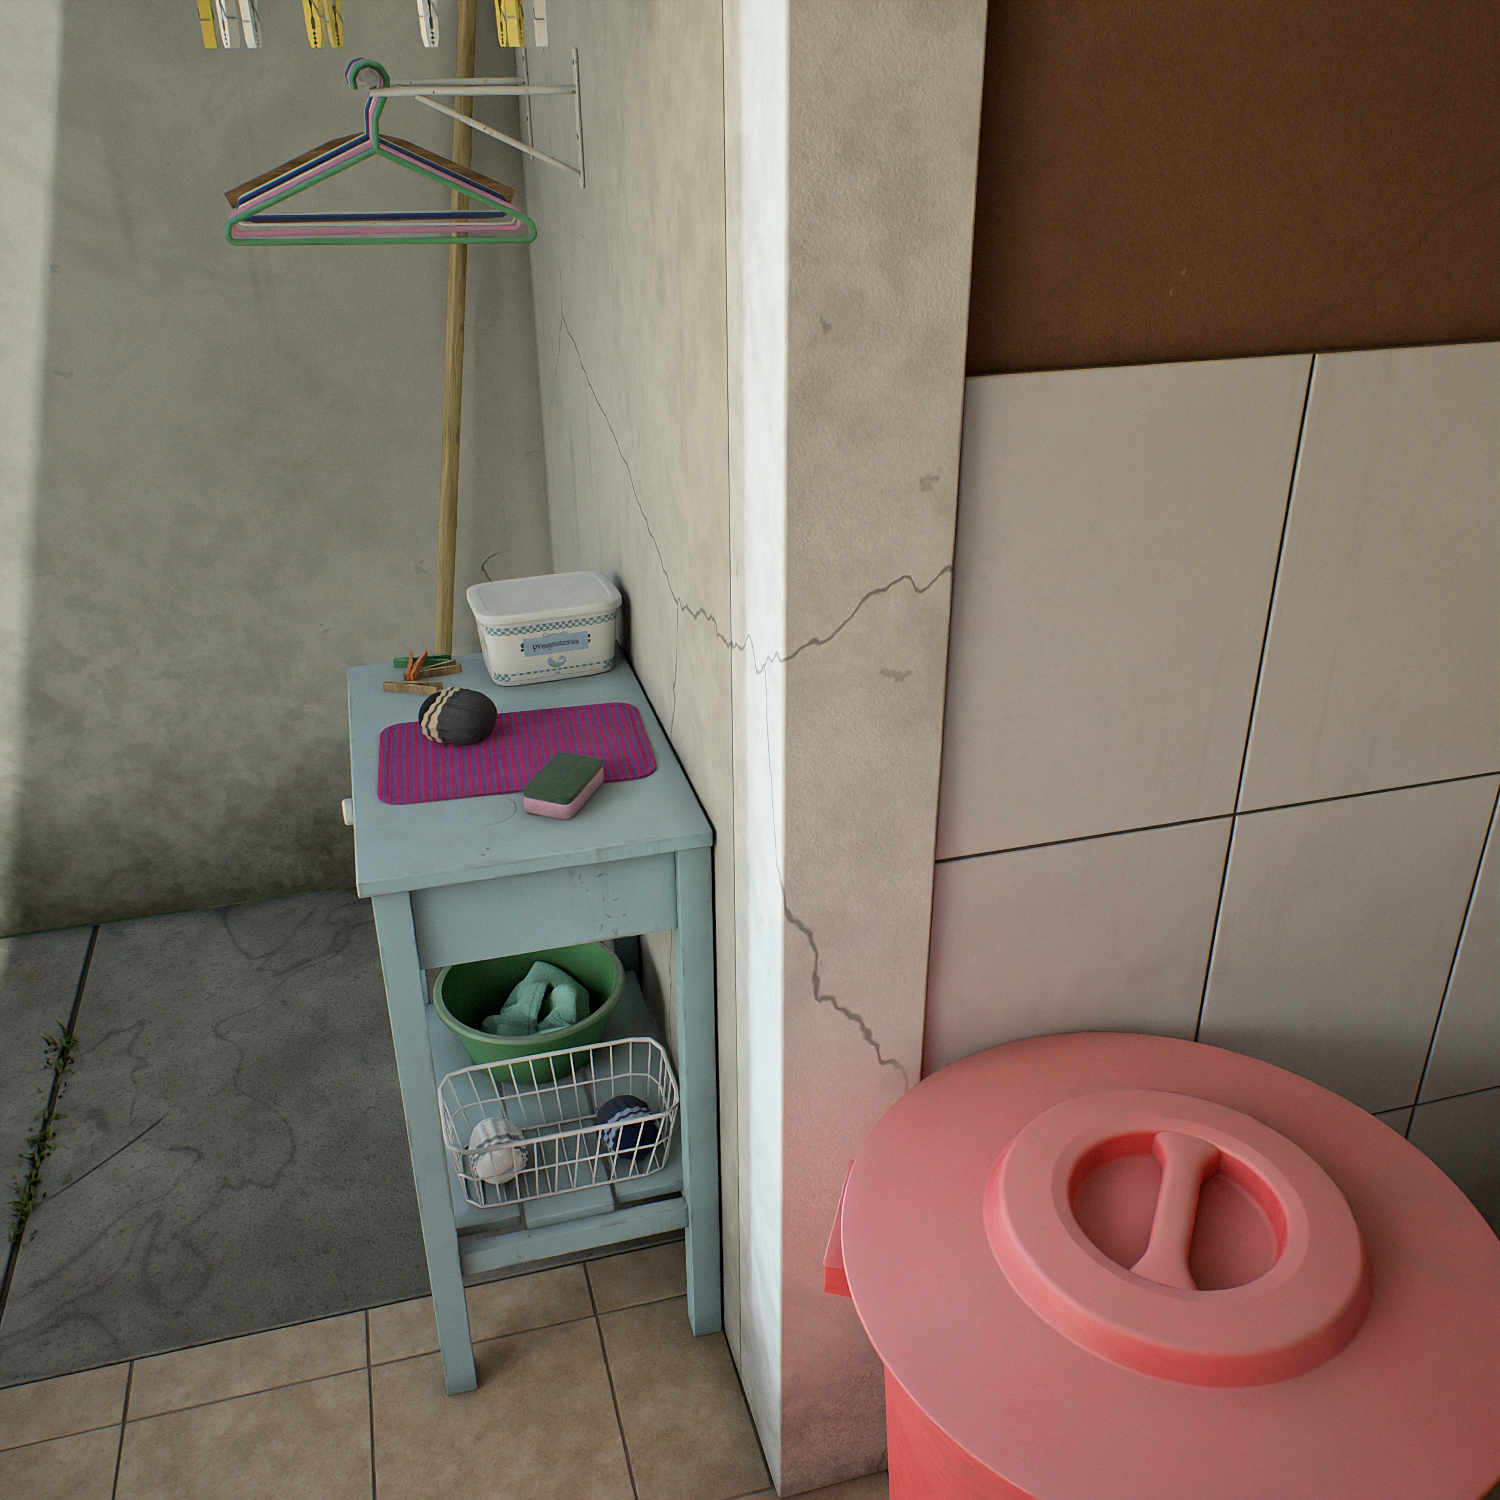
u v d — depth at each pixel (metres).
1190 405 1.161
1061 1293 1.083
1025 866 1.329
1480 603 1.342
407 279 2.361
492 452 2.527
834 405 1.065
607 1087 1.922
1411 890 1.491
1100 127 1.048
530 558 2.634
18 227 2.174
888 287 1.036
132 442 2.354
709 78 1.139
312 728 2.662
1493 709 1.408
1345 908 1.475
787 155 0.976
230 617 2.527
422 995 1.490
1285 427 1.196
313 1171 2.112
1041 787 1.293
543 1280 1.924
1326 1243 1.122
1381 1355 1.062
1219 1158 1.223
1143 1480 0.980
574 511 2.259
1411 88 1.103
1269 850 1.408
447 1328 1.708
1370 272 1.164
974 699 1.229
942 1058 1.408
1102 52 1.024
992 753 1.260
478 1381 1.779
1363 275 1.163
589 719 1.724
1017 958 1.377
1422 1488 0.976
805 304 1.025
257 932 2.681
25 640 2.446
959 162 1.010
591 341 1.880
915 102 0.983
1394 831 1.445
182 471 2.396
